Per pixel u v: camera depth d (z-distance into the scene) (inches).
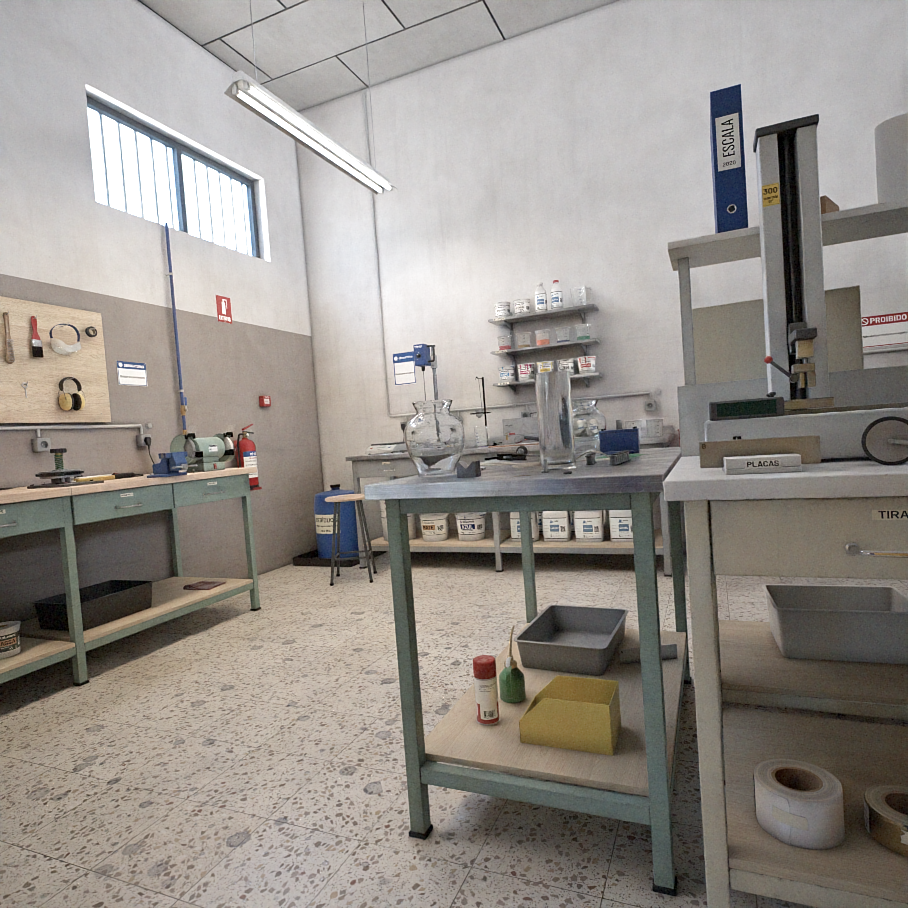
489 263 192.99
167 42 167.66
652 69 170.30
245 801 68.15
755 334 69.59
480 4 170.15
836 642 75.20
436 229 199.49
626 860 54.64
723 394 64.97
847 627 74.56
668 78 168.81
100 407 141.99
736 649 81.64
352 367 215.74
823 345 55.10
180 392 163.22
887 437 41.11
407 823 62.16
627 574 157.44
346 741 80.17
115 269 149.14
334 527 170.15
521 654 80.32
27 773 77.89
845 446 46.07
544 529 169.63
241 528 184.12
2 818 68.29
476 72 190.67
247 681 103.47
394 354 208.53
